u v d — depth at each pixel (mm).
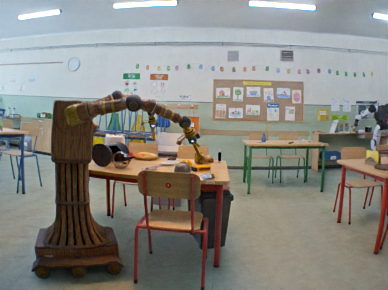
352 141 4833
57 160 1144
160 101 5184
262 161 4912
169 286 1140
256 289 1121
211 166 1877
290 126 4963
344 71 5027
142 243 1647
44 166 3724
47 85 5404
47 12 4237
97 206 2311
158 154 2608
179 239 1773
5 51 5577
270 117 4999
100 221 1948
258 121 4999
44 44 5550
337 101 4957
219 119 5058
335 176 3979
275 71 5119
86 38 5478
